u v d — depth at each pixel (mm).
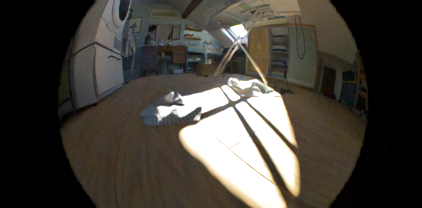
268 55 1694
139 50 1786
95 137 93
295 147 125
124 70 1464
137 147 121
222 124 214
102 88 294
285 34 1313
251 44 1959
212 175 98
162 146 137
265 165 105
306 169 73
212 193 74
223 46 3288
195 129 192
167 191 68
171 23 1969
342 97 572
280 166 97
